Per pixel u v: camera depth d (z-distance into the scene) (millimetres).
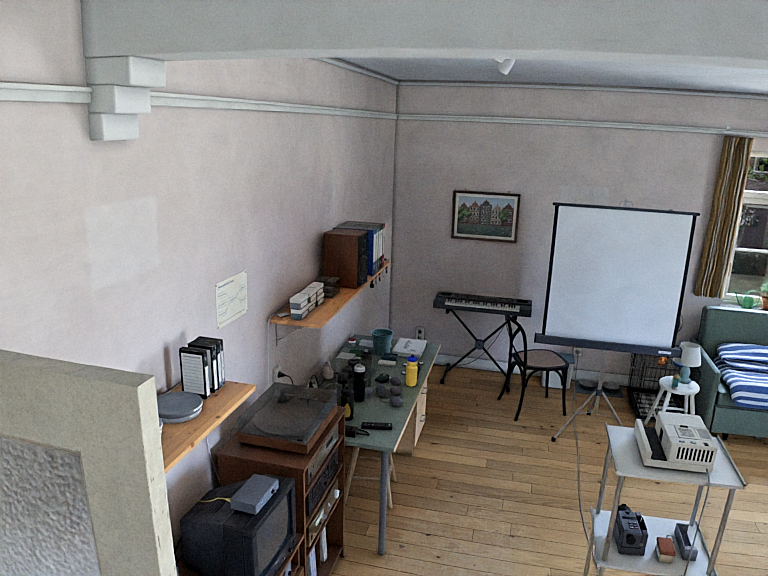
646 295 4255
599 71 3896
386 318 5947
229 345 2717
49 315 1620
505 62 2882
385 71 4616
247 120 2675
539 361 4915
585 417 4971
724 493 3871
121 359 1956
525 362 4805
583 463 4268
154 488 809
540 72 4198
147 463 788
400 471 4145
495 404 5191
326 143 3740
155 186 2053
